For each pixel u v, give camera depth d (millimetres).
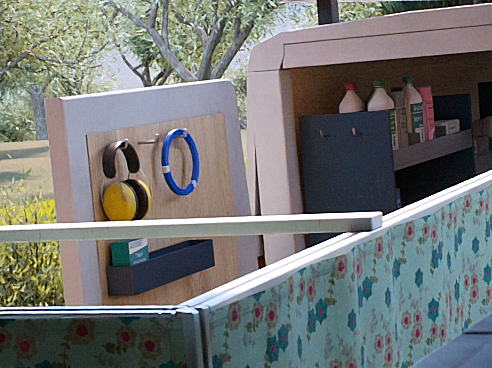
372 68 4639
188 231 1568
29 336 1136
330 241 1428
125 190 3230
